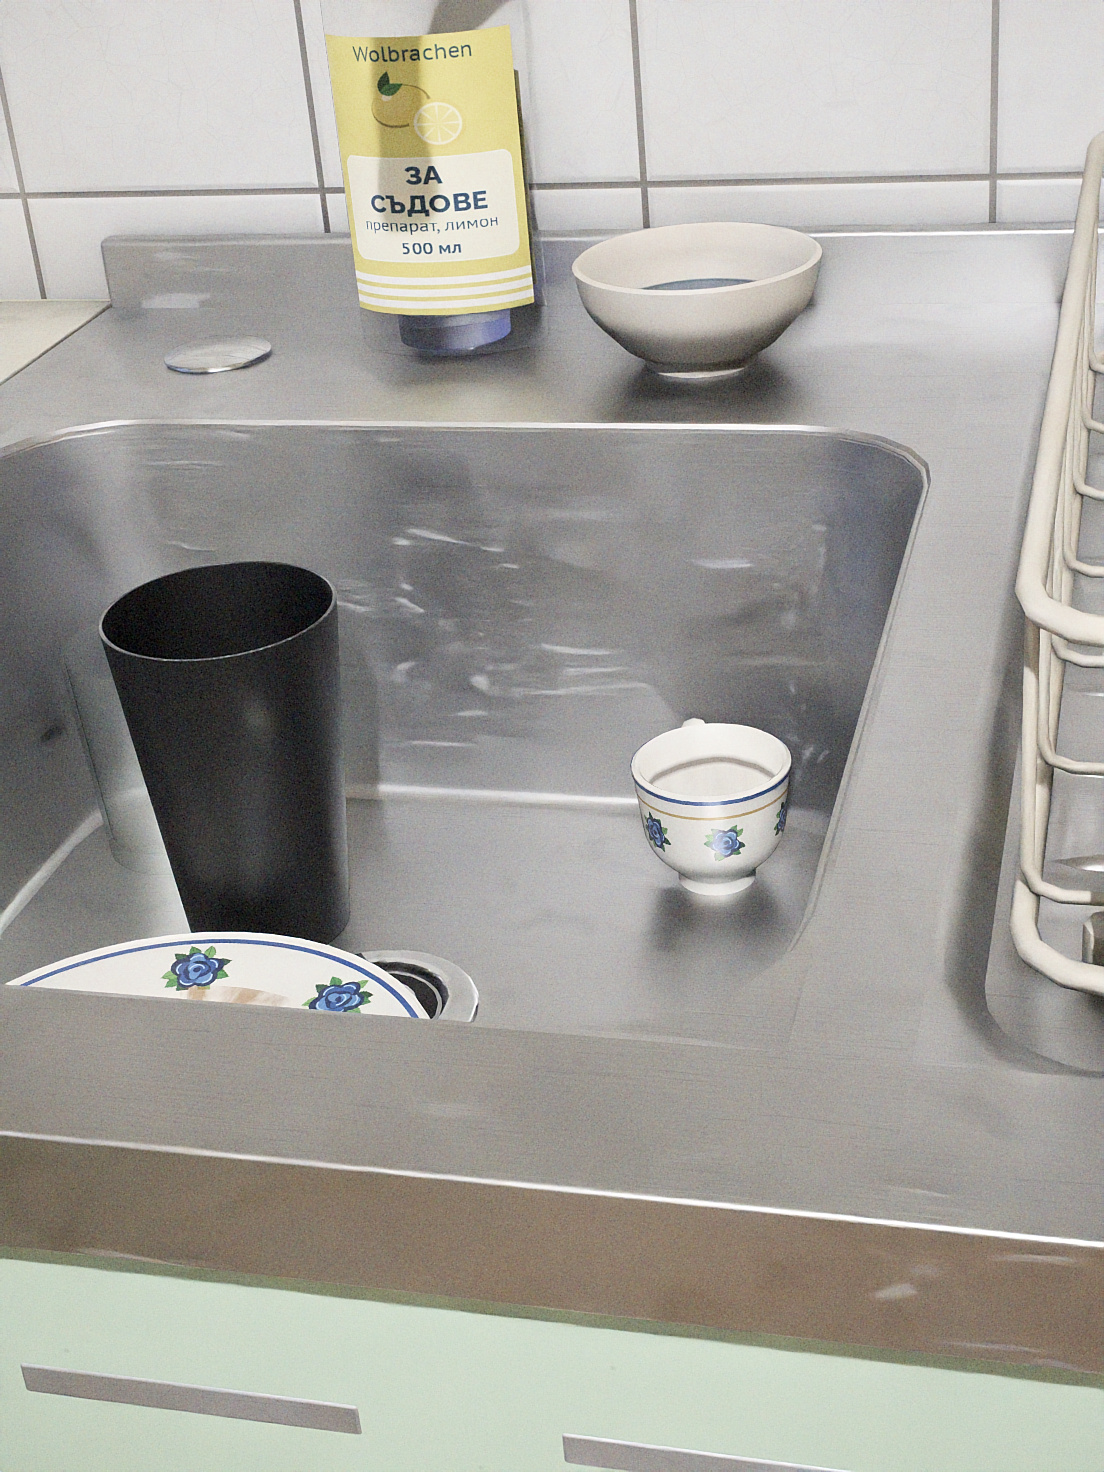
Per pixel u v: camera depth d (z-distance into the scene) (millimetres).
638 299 830
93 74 985
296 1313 509
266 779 761
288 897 790
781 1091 454
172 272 1006
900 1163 430
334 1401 520
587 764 885
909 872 525
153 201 1007
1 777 854
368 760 910
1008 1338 421
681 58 917
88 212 1018
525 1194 435
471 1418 511
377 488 860
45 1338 535
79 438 875
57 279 1039
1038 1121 438
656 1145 441
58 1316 530
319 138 973
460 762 899
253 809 766
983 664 621
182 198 1003
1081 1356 419
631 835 866
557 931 808
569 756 885
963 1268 416
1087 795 565
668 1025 478
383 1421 519
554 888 836
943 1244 414
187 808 769
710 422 819
